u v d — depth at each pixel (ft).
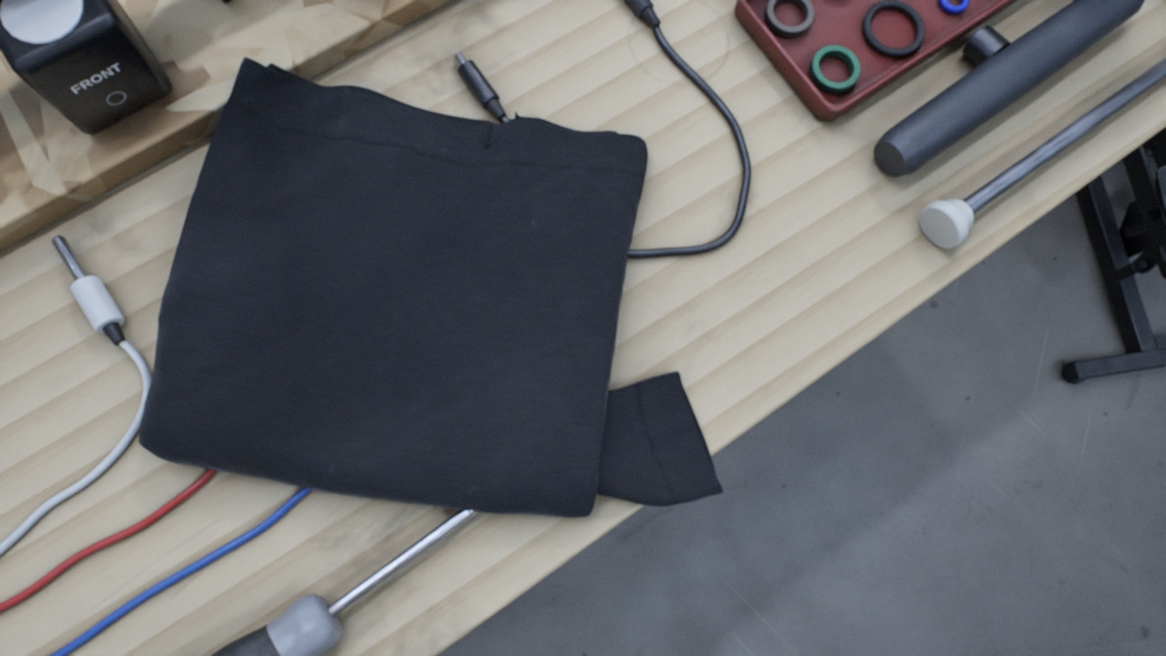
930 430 4.223
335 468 1.174
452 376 1.239
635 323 1.327
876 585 4.023
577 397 1.222
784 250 1.373
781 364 1.326
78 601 1.178
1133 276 4.335
